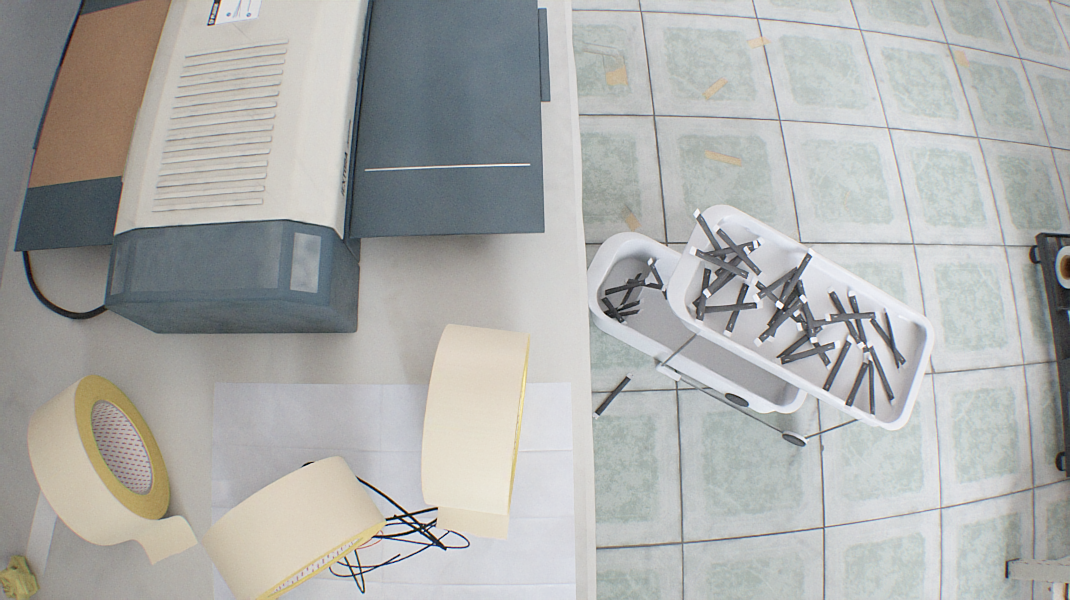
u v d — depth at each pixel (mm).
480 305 564
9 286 569
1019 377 1342
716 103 1518
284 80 498
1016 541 1237
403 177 539
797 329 1039
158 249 461
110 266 469
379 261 574
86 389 451
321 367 550
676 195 1456
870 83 1545
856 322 1036
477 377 425
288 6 518
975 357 1357
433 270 572
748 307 1017
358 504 439
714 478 1299
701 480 1298
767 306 1049
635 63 1546
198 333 547
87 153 552
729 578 1244
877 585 1229
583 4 1593
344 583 503
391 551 511
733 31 1576
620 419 1331
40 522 506
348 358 552
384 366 550
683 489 1294
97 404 461
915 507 1271
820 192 1461
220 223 468
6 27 584
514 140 548
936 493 1277
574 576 506
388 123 553
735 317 1020
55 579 493
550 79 620
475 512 517
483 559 510
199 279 455
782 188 1462
